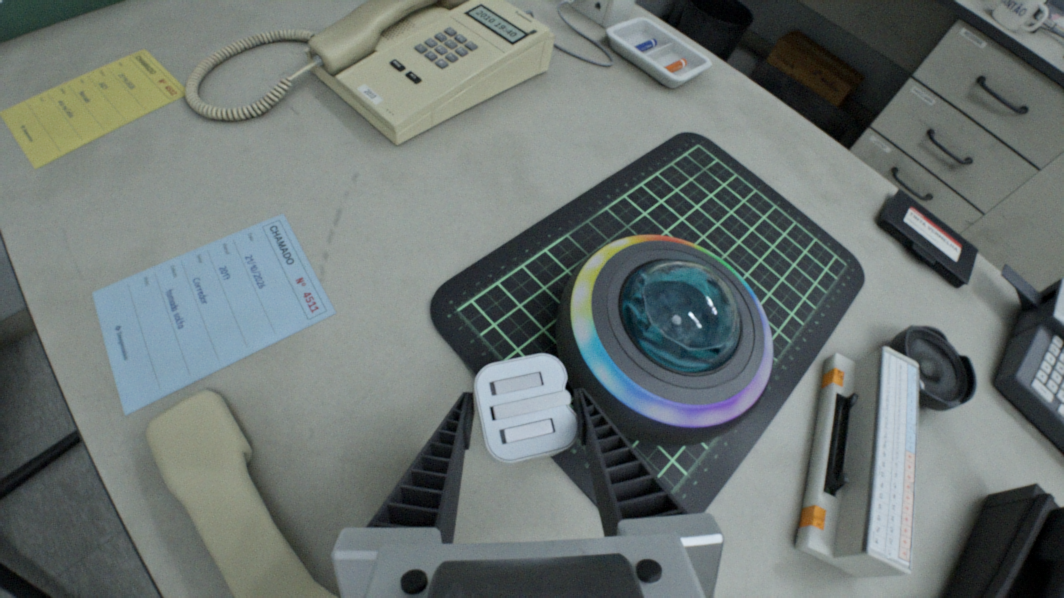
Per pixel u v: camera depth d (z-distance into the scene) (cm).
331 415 30.0
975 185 121.7
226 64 46.1
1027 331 41.5
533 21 48.3
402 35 47.1
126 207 35.4
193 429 25.1
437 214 40.0
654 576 10.1
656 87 55.4
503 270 37.7
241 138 41.1
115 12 48.3
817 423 35.1
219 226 35.9
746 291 31.6
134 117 40.4
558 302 37.0
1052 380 38.0
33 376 91.5
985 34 103.0
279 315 32.9
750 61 210.7
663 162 47.7
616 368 27.2
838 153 55.2
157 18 48.7
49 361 28.2
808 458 33.7
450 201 41.0
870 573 28.0
